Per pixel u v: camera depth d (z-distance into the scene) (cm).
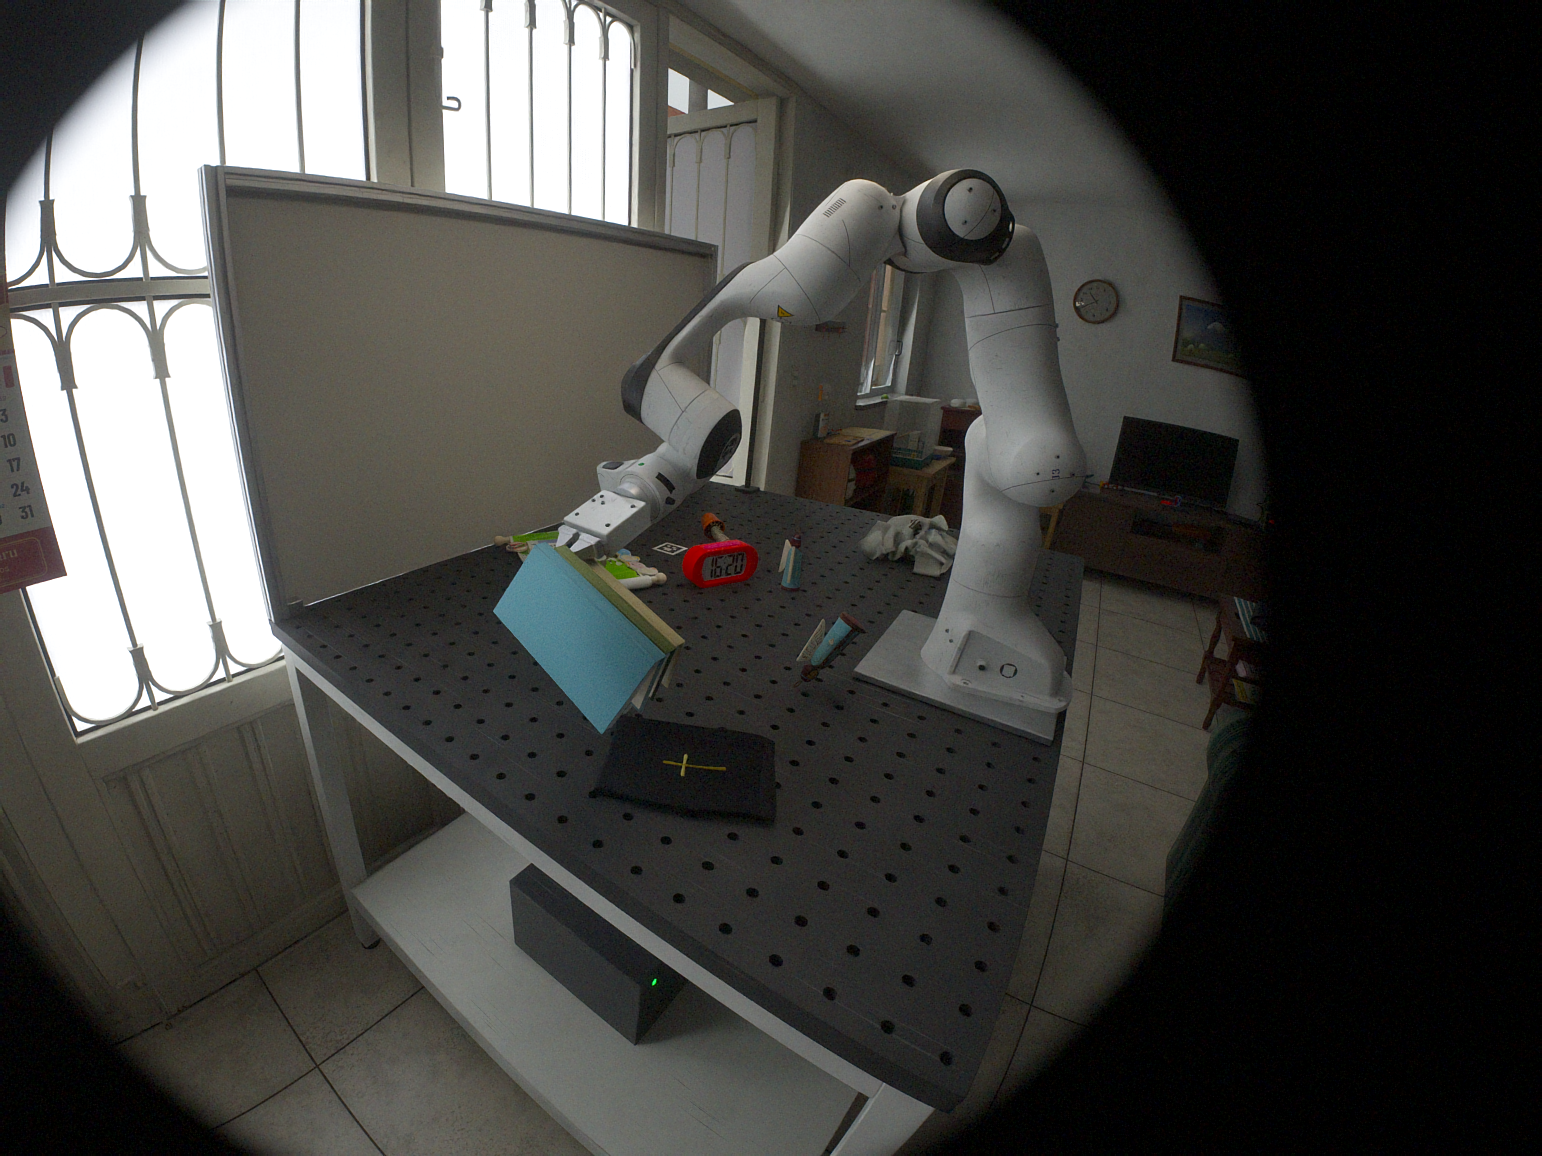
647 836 60.7
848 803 64.5
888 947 47.8
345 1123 98.8
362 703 85.5
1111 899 140.0
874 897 52.8
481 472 135.2
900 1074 38.2
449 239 114.4
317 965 131.7
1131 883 143.5
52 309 76.9
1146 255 307.0
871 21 150.4
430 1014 122.5
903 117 228.6
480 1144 97.5
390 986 128.2
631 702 64.2
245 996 122.3
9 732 83.2
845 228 67.3
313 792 133.0
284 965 130.9
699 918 51.5
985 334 71.1
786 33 165.2
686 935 50.2
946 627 86.2
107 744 96.1
